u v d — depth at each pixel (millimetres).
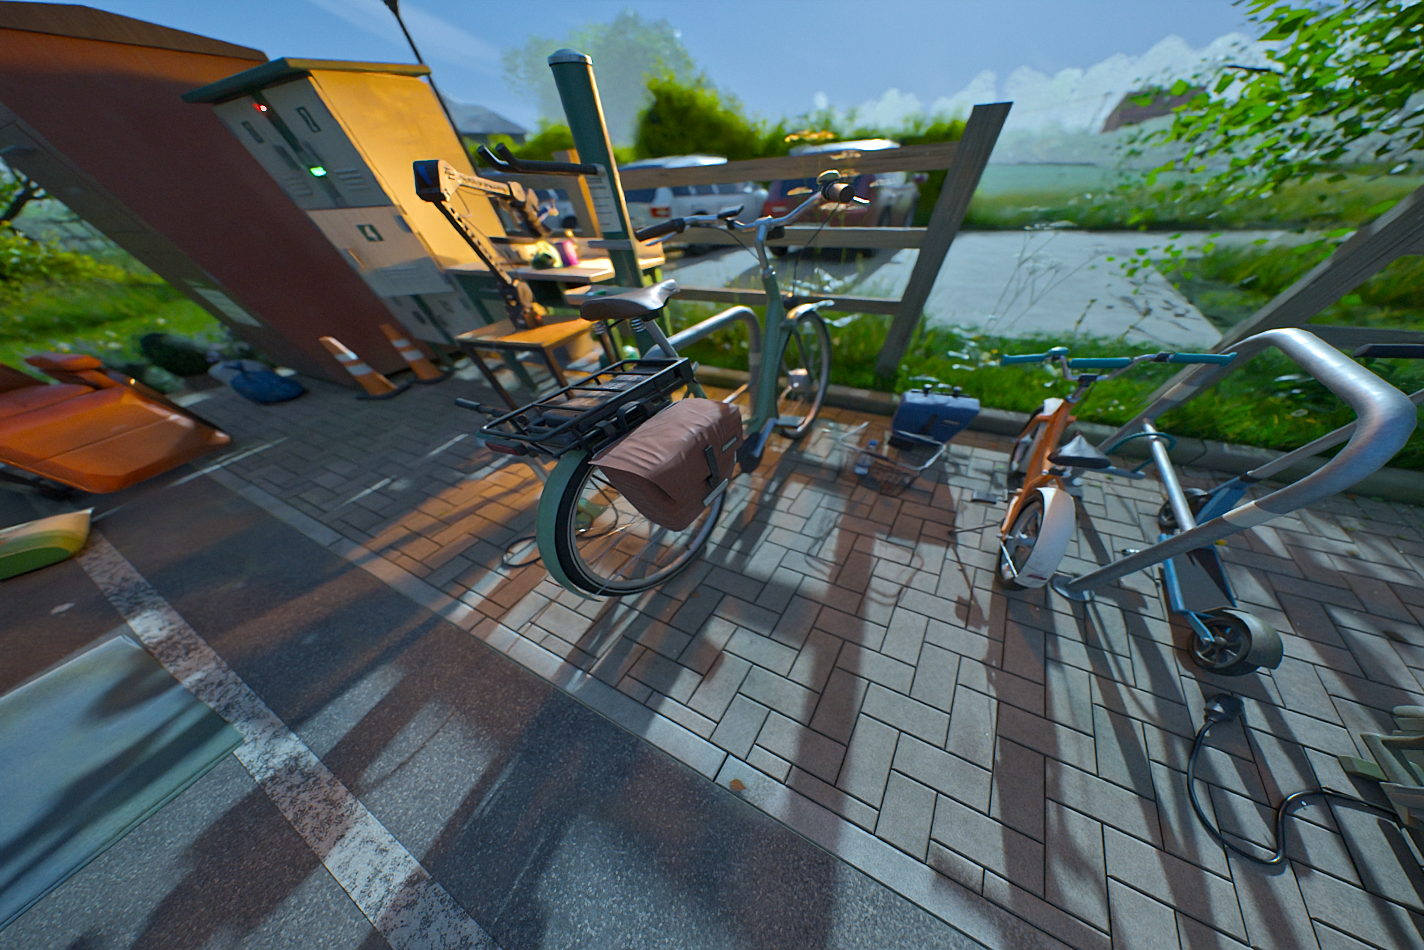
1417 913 630
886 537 1324
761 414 1362
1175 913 641
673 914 662
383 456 1894
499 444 593
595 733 888
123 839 776
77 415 1548
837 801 772
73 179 1621
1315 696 880
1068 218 6765
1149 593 1107
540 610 1160
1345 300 2595
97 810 814
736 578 1215
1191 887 660
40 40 1352
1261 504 694
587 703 941
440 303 2058
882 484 1547
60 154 1485
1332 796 744
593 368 2027
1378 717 842
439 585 1248
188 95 1511
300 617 1174
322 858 739
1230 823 721
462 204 1775
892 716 888
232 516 1575
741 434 768
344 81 1339
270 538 1460
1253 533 1262
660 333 800
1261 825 717
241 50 1665
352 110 1382
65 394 1578
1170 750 813
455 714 934
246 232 1896
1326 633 993
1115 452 1637
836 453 1734
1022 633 1031
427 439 2003
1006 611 1088
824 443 1803
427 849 743
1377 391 613
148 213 1661
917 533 1330
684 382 849
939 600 1120
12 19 1297
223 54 1635
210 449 1879
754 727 883
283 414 2324
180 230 1743
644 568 1264
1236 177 2344
